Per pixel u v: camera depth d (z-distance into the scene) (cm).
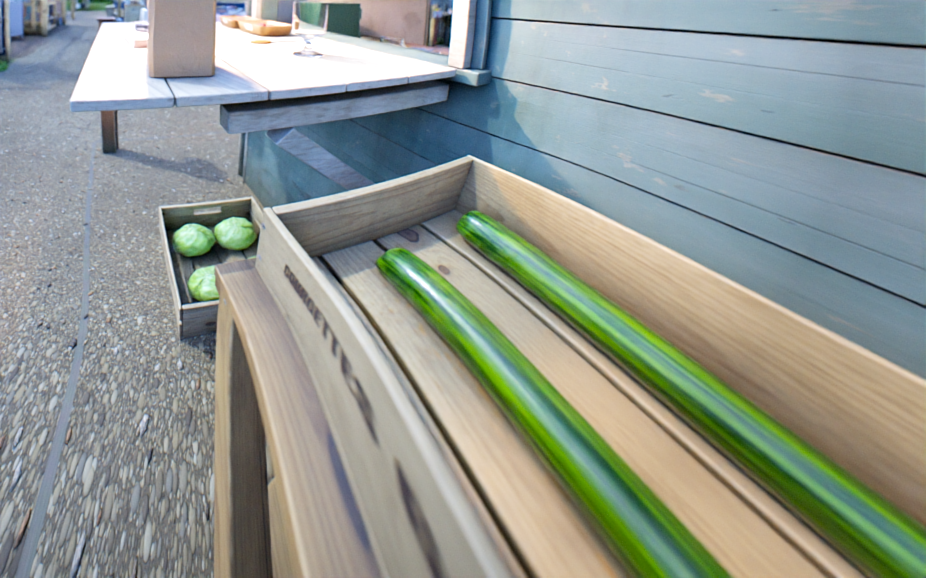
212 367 53.9
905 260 21.2
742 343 19.1
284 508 15.5
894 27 20.2
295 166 102.2
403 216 32.4
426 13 167.9
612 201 28.1
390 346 19.4
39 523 44.0
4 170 141.2
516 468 16.3
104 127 170.3
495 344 17.5
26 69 352.7
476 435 16.7
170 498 44.4
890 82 20.4
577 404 18.3
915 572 16.2
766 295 23.9
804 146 22.2
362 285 24.4
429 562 12.0
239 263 30.0
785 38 23.4
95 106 33.4
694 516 16.8
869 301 22.1
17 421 49.2
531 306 22.0
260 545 26.2
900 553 16.3
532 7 39.8
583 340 20.7
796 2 21.6
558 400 16.2
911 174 20.6
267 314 22.2
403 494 12.4
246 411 25.6
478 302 21.9
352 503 15.2
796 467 17.1
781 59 21.9
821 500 16.8
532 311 21.9
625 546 14.6
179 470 45.6
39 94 268.2
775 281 23.6
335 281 25.3
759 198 23.0
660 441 18.1
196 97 36.3
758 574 16.3
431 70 47.3
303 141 43.9
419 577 12.6
